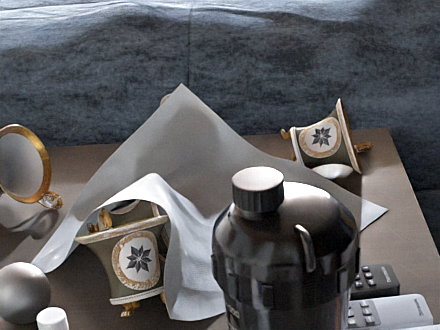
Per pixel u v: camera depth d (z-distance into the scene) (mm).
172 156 1006
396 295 775
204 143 1028
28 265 776
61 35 1244
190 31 1228
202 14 1256
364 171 1019
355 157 965
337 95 1198
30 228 947
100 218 833
